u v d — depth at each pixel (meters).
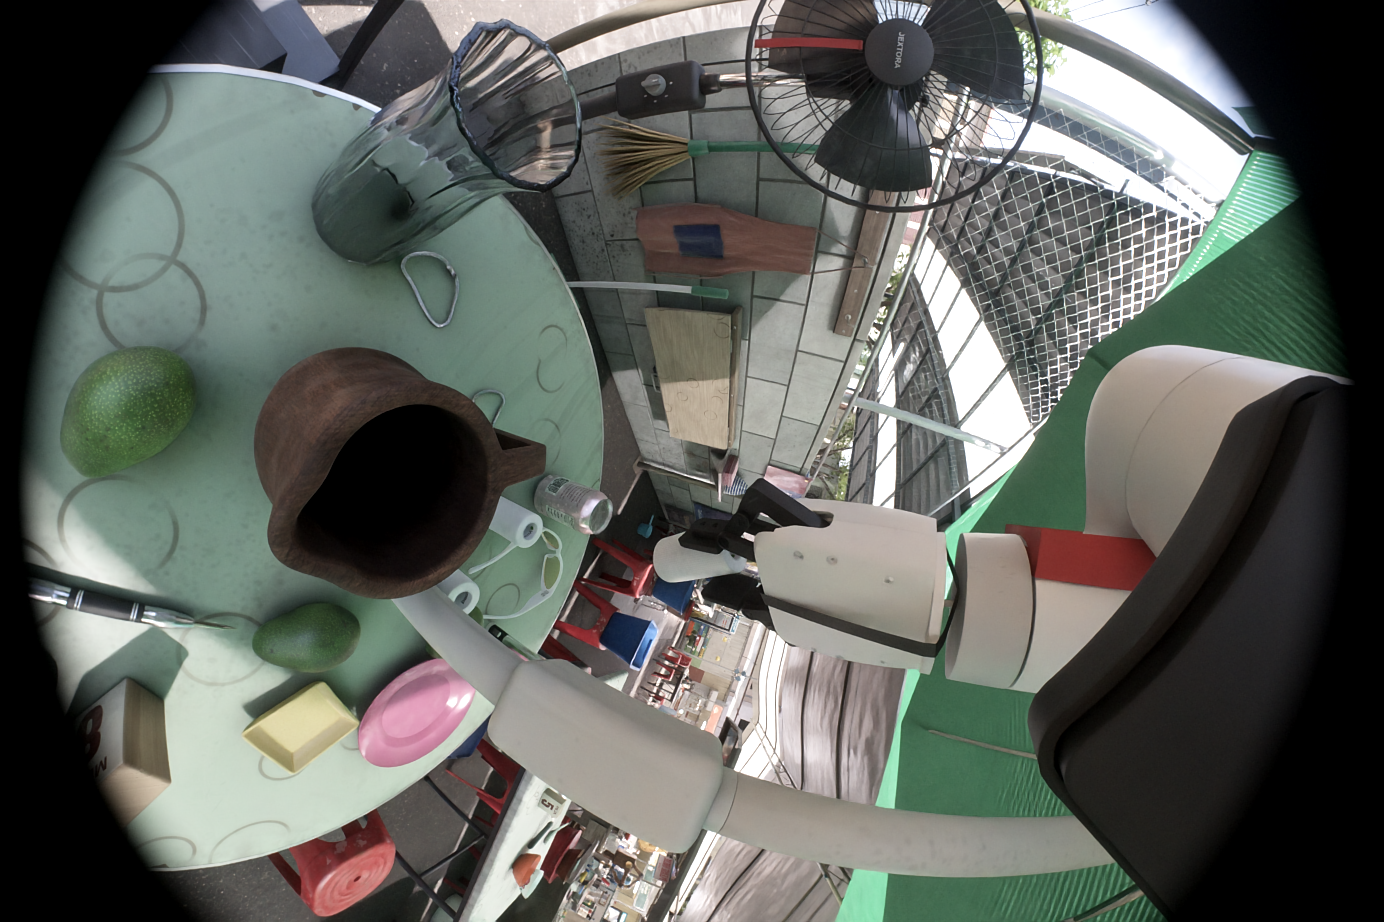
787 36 0.188
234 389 0.075
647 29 0.698
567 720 0.123
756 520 0.194
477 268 0.222
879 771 1.324
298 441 0.062
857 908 0.553
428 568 0.119
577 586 1.681
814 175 0.587
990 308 1.996
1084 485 0.366
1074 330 1.018
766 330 1.093
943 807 0.365
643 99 0.335
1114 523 0.058
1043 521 0.464
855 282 0.781
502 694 0.132
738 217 0.736
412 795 0.718
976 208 2.166
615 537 2.390
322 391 0.076
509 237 0.238
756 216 0.752
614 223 0.911
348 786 0.136
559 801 0.601
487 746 1.043
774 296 0.960
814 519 0.151
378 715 0.184
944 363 2.928
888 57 0.149
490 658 0.154
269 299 0.080
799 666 3.844
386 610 0.210
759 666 6.922
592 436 0.511
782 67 0.229
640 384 1.679
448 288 0.204
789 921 1.059
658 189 0.764
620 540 2.502
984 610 0.081
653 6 0.273
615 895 4.010
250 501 0.094
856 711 1.932
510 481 0.164
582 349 0.416
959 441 2.325
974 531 0.656
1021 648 0.067
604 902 2.152
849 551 0.123
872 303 0.824
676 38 0.367
